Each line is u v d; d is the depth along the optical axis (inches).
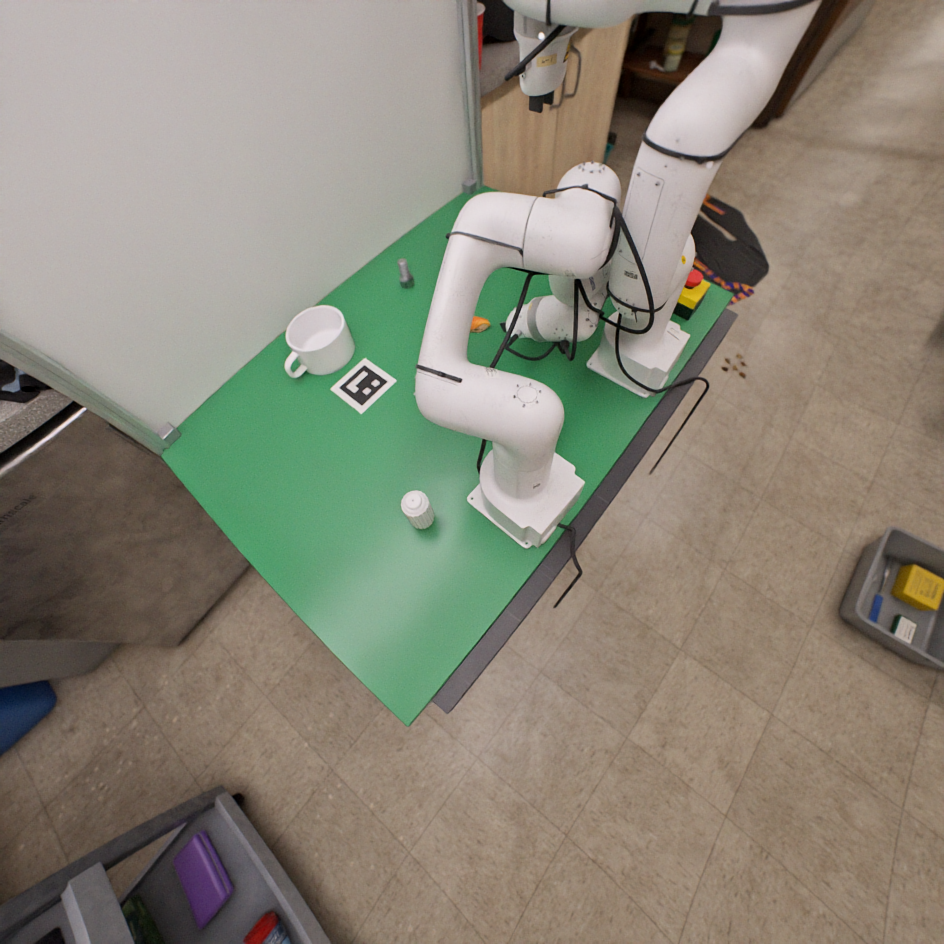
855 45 104.51
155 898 38.01
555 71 19.00
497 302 35.47
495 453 21.52
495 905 40.02
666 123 14.36
